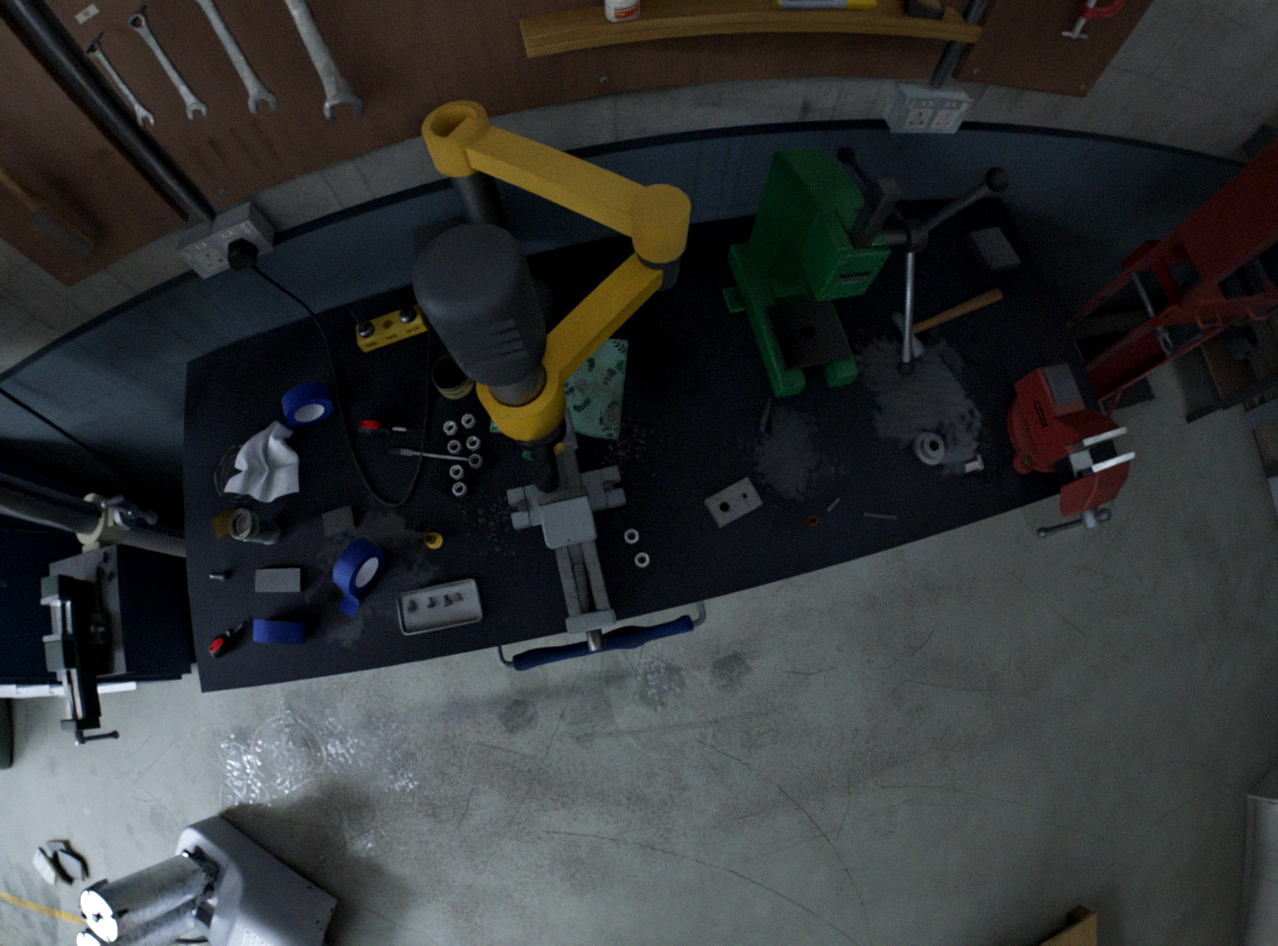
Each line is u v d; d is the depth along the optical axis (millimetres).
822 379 999
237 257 732
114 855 1510
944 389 995
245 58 448
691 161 910
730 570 922
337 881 1555
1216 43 549
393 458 969
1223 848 1443
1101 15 516
